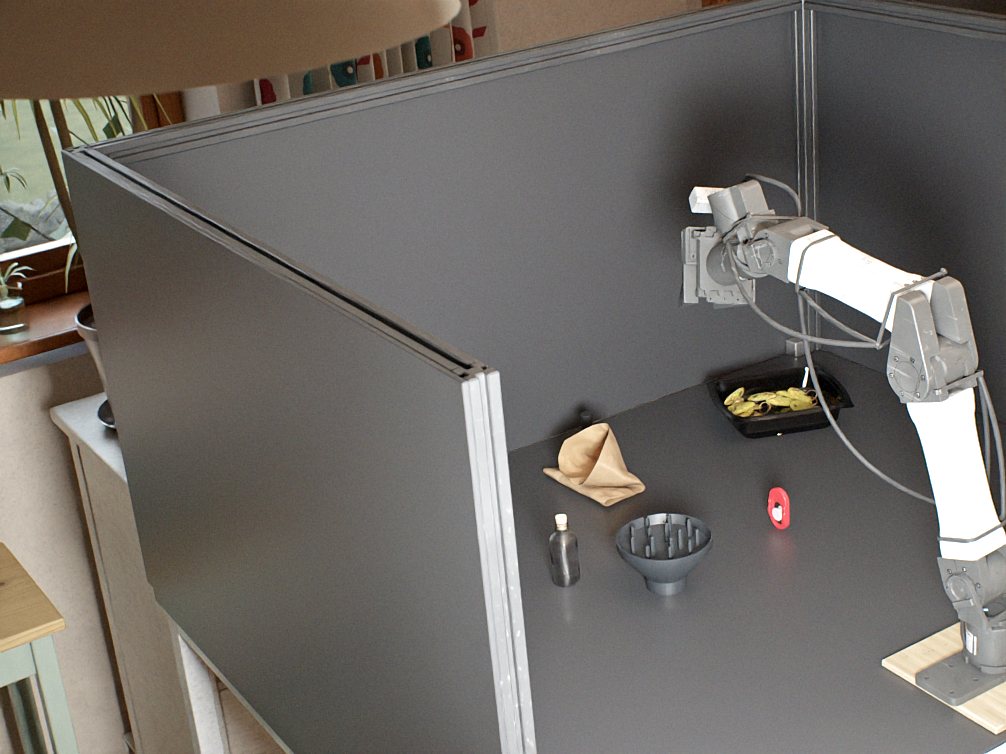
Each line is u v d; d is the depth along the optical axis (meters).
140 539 2.356
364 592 1.643
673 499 2.485
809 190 2.835
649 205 2.693
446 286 2.523
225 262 1.717
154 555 2.313
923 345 1.877
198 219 1.799
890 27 2.593
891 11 2.541
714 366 2.876
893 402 2.733
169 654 2.768
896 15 2.542
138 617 2.878
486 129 2.480
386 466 1.502
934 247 2.648
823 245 2.001
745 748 1.907
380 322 1.461
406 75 2.369
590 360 2.720
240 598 2.015
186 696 2.453
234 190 2.286
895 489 2.454
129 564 2.824
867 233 2.774
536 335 2.645
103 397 2.923
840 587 2.213
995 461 2.509
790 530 2.367
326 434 1.609
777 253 2.032
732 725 1.950
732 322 2.869
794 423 2.636
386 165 2.405
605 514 2.460
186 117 3.196
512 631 1.430
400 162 2.416
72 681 3.213
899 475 2.494
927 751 1.873
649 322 2.766
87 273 2.193
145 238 1.930
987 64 2.444
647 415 2.769
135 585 2.831
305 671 1.877
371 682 1.700
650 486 2.531
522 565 2.341
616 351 2.745
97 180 2.031
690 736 1.937
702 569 2.288
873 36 2.630
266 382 1.714
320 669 1.829
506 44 3.338
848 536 2.337
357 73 3.101
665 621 2.172
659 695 2.019
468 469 1.355
